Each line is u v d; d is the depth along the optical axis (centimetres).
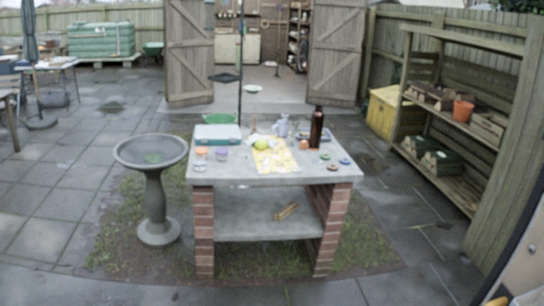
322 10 455.8
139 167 166.2
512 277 29.2
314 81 493.6
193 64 467.3
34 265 166.3
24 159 301.4
